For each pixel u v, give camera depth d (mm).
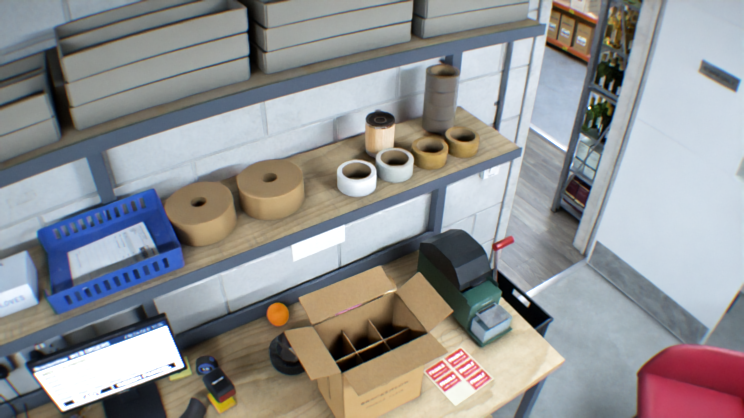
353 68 1098
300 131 1567
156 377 1512
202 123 1374
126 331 1350
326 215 1338
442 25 1220
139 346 1404
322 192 1409
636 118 2650
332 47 1097
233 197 1387
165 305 1655
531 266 3330
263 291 1870
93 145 876
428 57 1189
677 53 2291
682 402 1928
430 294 1481
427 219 2151
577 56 5812
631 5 2655
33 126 821
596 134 3302
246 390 1627
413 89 1713
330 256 1959
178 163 1403
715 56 2118
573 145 3384
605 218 3086
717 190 2356
